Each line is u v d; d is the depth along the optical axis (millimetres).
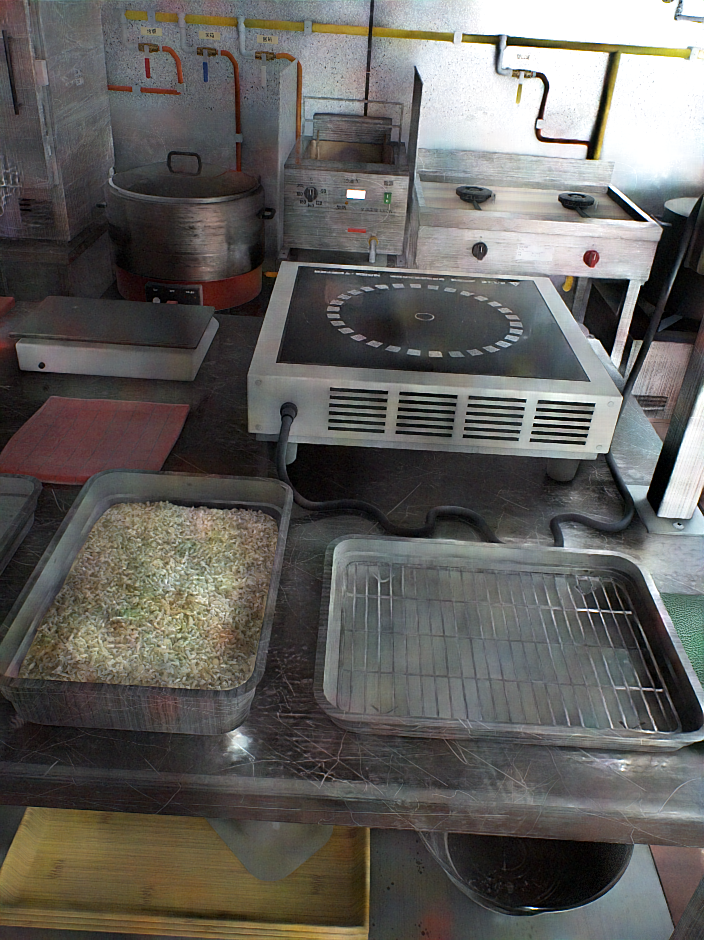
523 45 2484
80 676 573
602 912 822
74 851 815
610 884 751
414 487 878
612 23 2483
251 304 2607
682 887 1326
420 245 2245
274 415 840
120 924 747
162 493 773
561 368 874
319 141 2558
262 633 585
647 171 2716
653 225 2213
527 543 801
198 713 550
